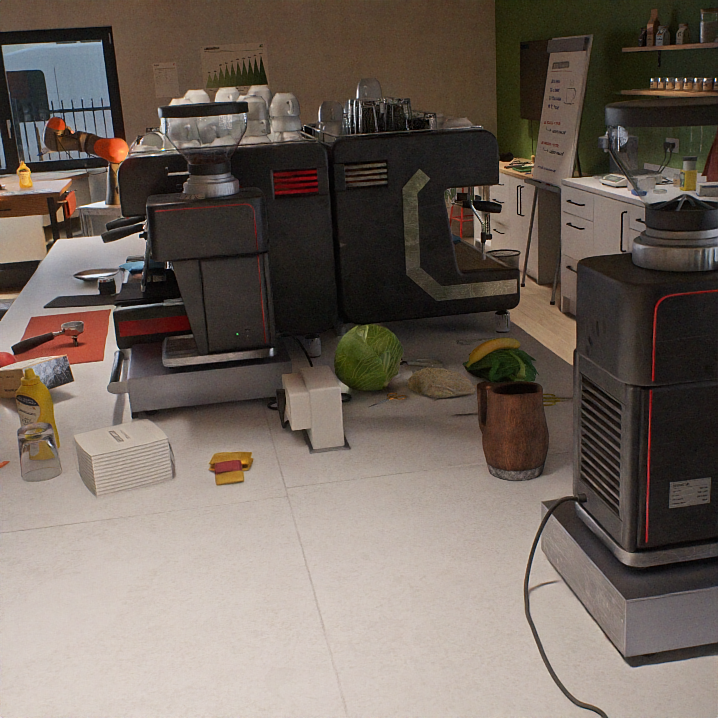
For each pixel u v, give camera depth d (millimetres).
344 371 2443
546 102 7101
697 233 1292
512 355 2542
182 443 2230
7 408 2544
